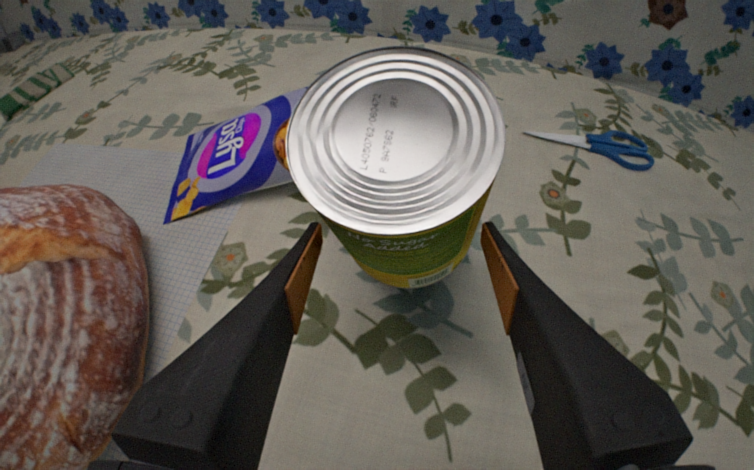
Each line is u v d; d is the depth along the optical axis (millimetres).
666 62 374
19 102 409
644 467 61
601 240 273
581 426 65
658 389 67
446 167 121
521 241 272
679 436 56
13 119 397
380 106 130
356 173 123
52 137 360
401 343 226
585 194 303
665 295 243
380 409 202
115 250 200
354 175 123
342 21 465
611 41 383
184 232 274
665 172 325
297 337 227
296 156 128
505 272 122
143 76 430
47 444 129
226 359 82
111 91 413
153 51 477
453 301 243
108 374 165
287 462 183
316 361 218
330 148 128
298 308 124
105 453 175
